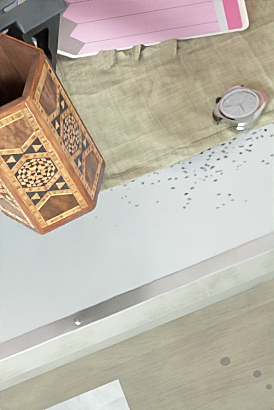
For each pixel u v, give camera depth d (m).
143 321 0.751
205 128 0.820
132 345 1.478
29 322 0.747
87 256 0.772
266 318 1.457
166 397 1.416
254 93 0.821
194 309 0.791
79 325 0.735
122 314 0.737
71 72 0.894
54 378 1.473
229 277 0.746
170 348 1.461
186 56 0.875
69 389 1.456
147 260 0.758
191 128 0.823
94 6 0.856
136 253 0.764
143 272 0.752
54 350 0.743
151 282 0.744
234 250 0.745
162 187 0.796
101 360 1.474
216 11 0.860
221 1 0.852
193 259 0.749
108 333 0.748
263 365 1.413
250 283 0.790
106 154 0.827
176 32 0.878
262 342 1.435
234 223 0.761
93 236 0.782
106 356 1.476
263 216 0.759
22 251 0.788
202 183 0.790
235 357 1.430
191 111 0.835
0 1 0.627
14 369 0.744
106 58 0.888
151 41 0.886
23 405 1.457
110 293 0.747
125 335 0.787
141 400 1.421
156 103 0.849
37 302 0.756
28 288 0.766
